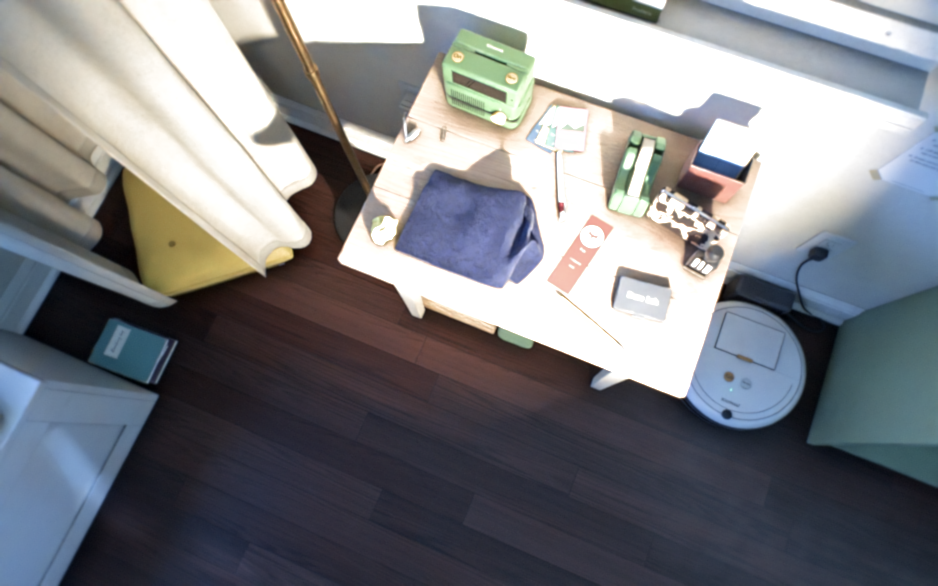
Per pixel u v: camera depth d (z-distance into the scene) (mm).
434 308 1598
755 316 1519
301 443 1555
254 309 1646
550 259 1035
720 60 768
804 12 760
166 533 1508
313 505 1516
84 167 1519
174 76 876
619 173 1042
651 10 785
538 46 1047
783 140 1025
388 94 1428
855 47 778
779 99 938
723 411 1460
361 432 1558
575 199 1061
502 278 1012
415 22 1121
